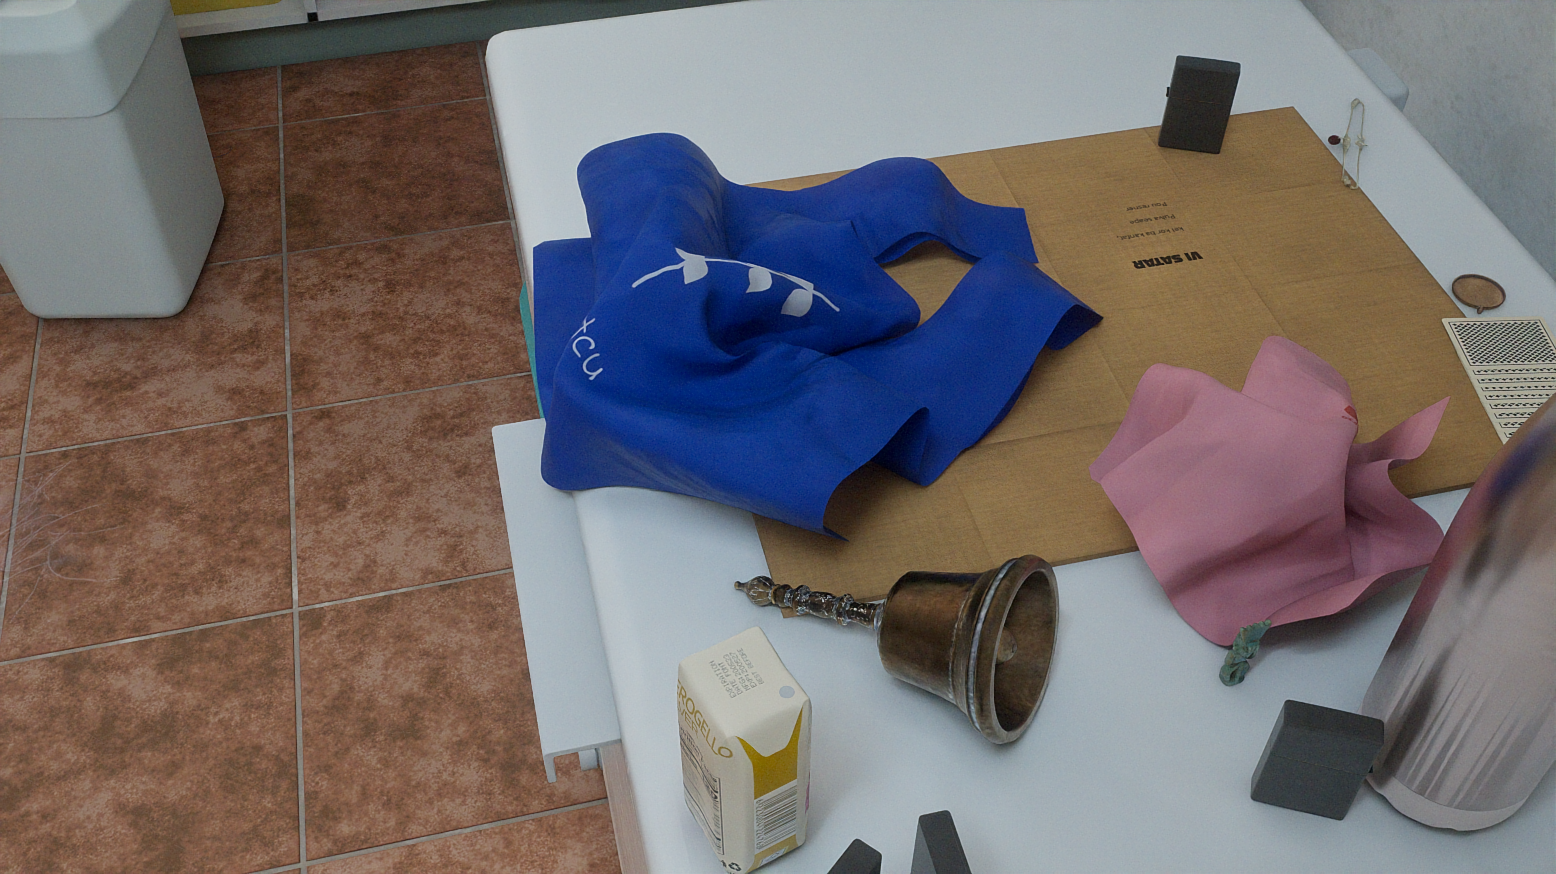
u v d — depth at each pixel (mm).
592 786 1576
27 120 1801
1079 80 971
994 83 969
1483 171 1088
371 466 1885
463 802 1562
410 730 1622
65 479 1869
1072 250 848
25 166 1852
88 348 2031
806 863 595
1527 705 531
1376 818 609
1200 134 902
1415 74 1146
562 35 1007
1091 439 748
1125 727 638
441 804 1561
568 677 674
